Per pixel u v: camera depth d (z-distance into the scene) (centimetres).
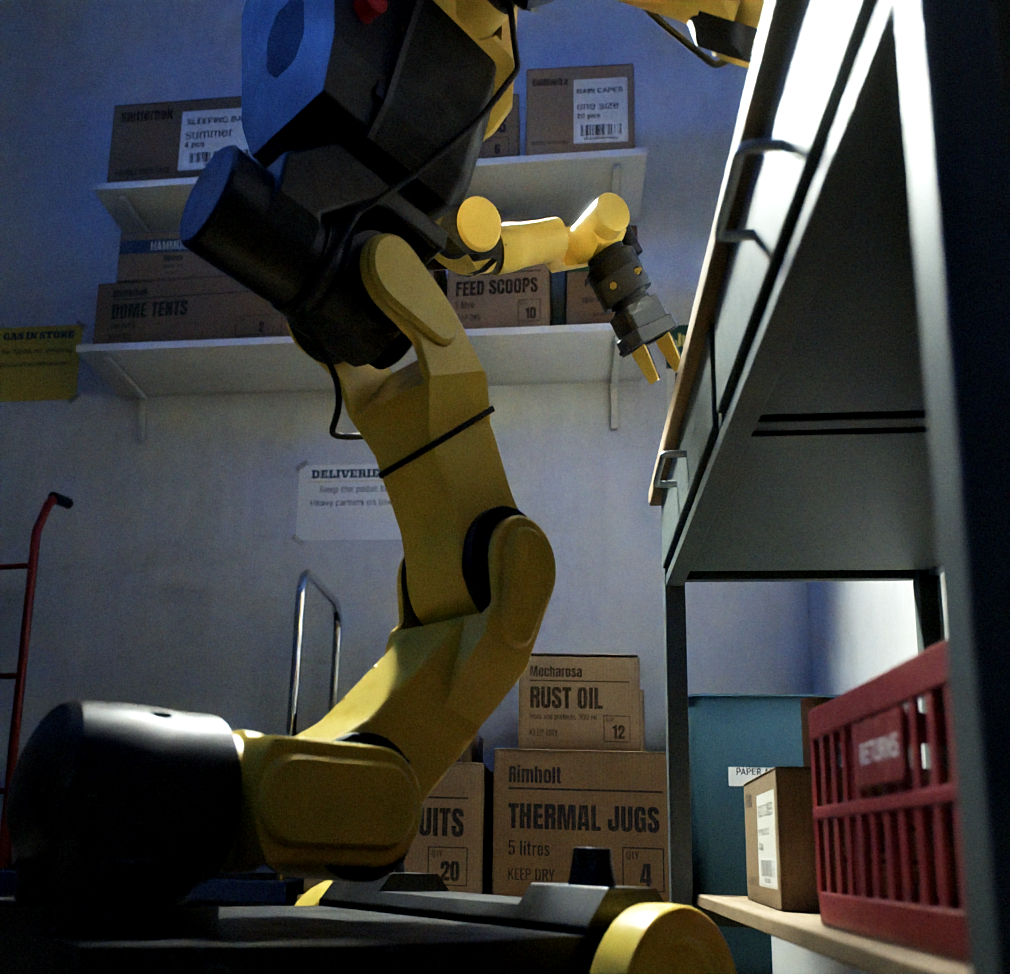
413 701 110.4
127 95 335.4
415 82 115.6
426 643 116.8
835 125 66.3
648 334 166.8
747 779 220.8
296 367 288.5
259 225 105.6
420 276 115.0
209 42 335.2
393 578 288.3
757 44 81.5
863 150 66.3
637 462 285.2
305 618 289.5
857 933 82.7
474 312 271.0
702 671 270.8
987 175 47.5
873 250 80.8
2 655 300.4
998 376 45.5
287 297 112.1
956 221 47.3
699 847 221.5
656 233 298.6
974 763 43.3
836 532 150.3
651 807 207.5
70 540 305.0
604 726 216.6
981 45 48.9
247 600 293.1
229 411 306.4
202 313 283.6
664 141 304.4
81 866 83.0
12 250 329.3
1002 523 44.2
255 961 77.7
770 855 124.8
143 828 85.3
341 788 96.7
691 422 135.7
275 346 276.7
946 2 49.6
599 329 262.8
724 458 118.1
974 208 47.3
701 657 271.6
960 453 45.2
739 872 217.9
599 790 209.5
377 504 293.4
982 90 48.4
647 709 270.8
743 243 96.8
